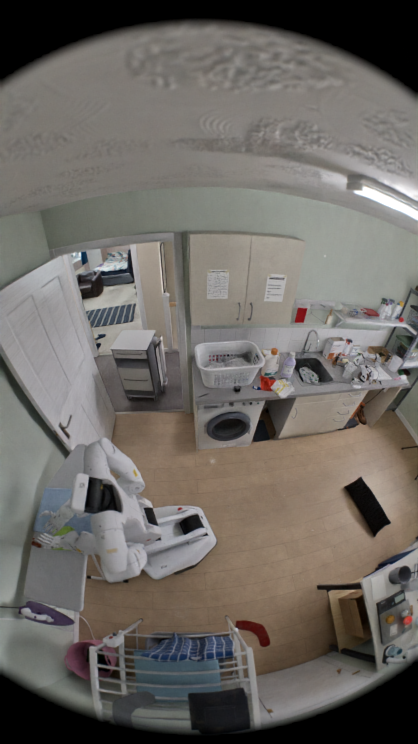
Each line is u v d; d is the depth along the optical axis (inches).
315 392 70.27
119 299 229.12
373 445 89.79
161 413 109.14
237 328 79.04
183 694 17.33
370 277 66.31
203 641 25.79
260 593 50.44
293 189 38.19
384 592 26.55
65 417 57.50
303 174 22.61
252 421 81.94
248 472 85.02
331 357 84.42
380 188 15.80
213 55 2.88
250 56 2.72
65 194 31.94
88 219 49.90
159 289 120.14
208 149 16.39
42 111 4.65
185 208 51.42
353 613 31.95
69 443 57.74
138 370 100.38
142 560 23.77
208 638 26.46
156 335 140.50
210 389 71.91
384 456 84.34
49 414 49.32
